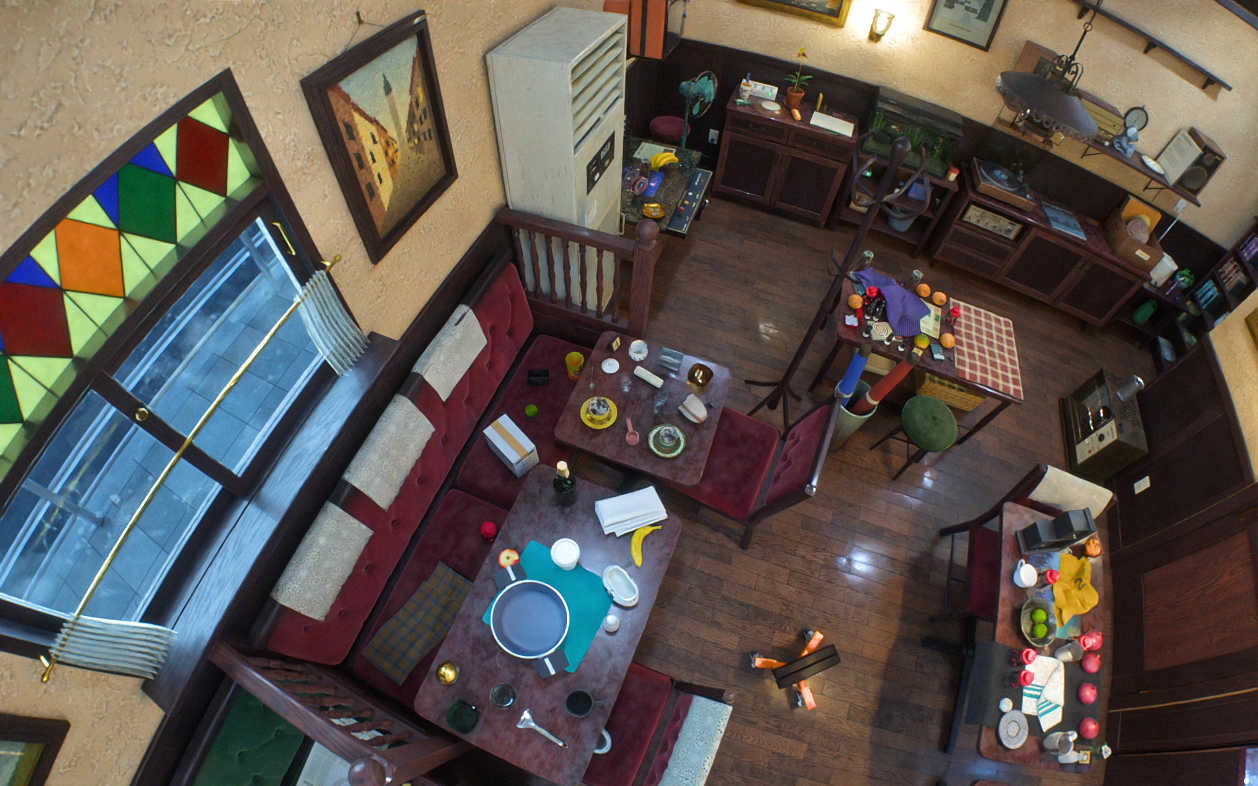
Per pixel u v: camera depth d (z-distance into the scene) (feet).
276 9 2.728
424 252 5.621
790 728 6.188
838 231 11.910
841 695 6.389
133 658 3.104
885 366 8.943
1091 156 8.182
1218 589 4.363
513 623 5.242
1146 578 5.993
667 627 7.098
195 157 2.820
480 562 6.336
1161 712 4.448
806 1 8.856
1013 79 4.434
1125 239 7.986
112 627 2.658
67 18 1.548
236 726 3.924
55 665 2.306
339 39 3.354
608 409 6.501
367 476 5.413
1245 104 5.130
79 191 2.017
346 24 3.345
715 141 12.578
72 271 2.247
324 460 4.405
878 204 5.011
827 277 10.998
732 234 11.754
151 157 2.511
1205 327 8.391
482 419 7.748
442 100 4.748
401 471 5.809
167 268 2.789
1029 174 9.323
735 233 11.776
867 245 11.649
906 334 7.670
